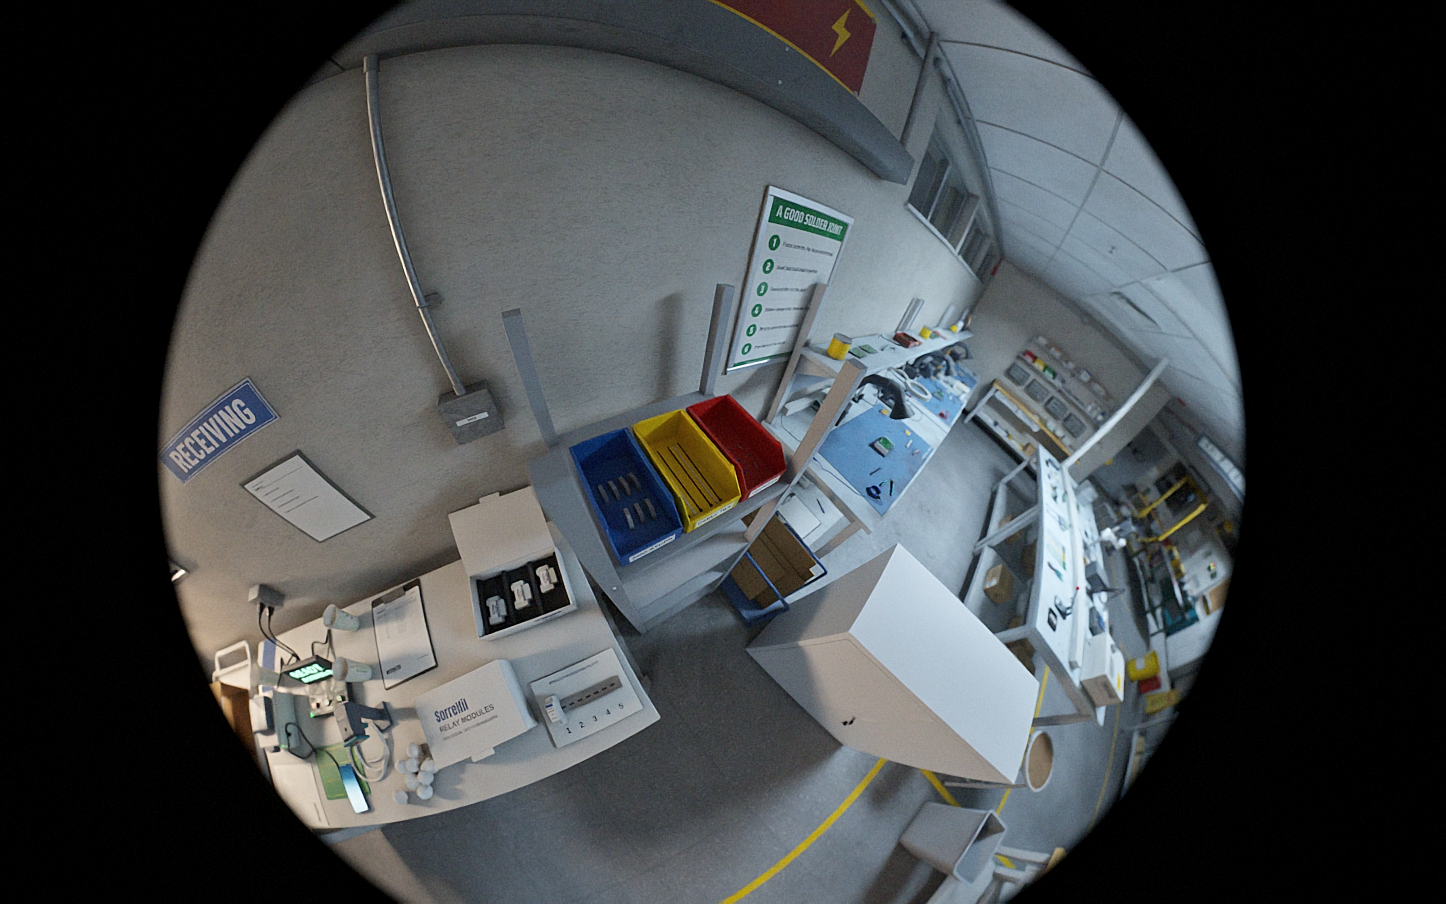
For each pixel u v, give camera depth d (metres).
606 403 0.775
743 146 0.426
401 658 0.460
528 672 0.564
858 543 1.985
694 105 0.320
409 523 0.578
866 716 0.724
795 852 0.607
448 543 0.725
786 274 0.787
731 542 0.939
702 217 0.526
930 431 1.641
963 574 1.850
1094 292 1.076
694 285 0.658
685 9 0.128
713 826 0.726
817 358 0.993
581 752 0.457
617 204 0.418
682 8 0.126
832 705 0.898
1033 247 1.357
